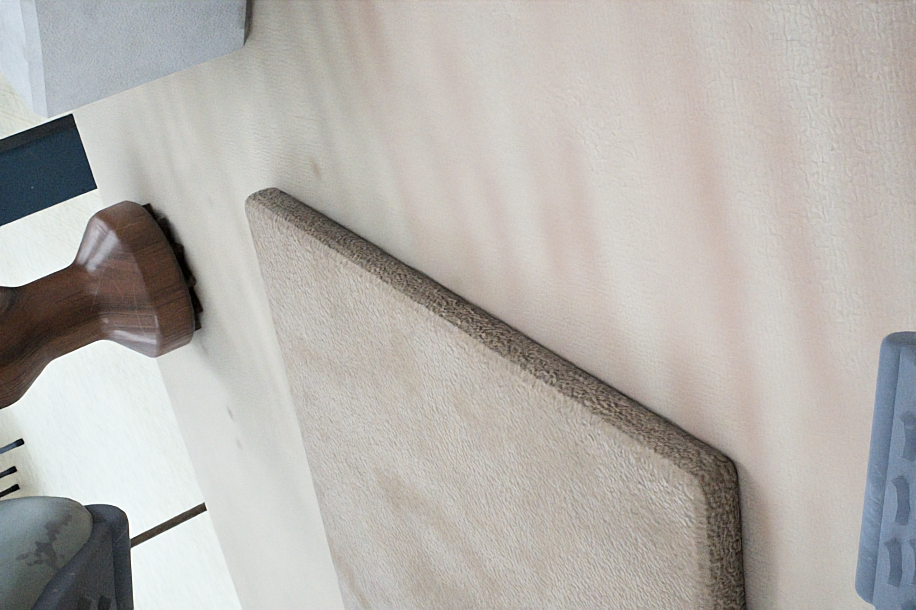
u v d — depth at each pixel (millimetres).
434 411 264
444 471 271
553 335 235
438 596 300
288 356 318
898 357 92
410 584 311
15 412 6074
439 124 239
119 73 273
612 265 212
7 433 6503
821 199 169
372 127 259
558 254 223
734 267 188
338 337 289
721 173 182
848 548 192
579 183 210
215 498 458
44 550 89
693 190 188
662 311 206
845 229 167
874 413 94
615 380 224
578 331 227
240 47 287
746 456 203
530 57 209
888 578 91
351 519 326
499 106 221
